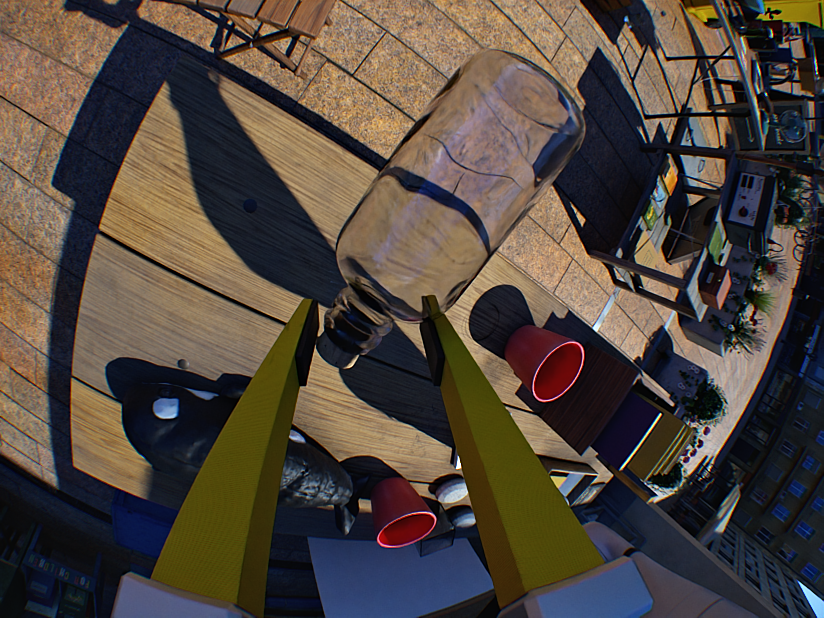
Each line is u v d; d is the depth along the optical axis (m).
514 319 0.509
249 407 0.061
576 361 0.475
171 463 0.271
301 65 0.815
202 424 0.302
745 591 0.913
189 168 0.278
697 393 2.146
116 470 0.323
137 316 0.296
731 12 0.599
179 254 0.300
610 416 0.504
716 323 2.131
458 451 0.071
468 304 0.464
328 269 0.372
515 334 0.505
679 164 1.723
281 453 0.062
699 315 1.258
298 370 0.083
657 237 1.598
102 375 0.290
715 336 2.121
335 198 0.350
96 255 0.257
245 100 0.279
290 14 0.476
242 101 0.278
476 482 0.057
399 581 1.070
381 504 0.466
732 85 1.644
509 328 0.510
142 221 0.272
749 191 1.004
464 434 0.067
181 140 0.266
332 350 0.098
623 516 2.340
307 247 0.355
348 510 0.460
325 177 0.338
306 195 0.336
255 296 0.348
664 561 1.749
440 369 0.089
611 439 0.497
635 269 1.343
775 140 1.472
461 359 0.085
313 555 1.132
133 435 0.259
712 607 0.107
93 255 0.255
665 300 1.472
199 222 0.300
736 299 2.036
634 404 0.493
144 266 0.286
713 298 1.106
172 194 0.279
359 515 0.533
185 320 0.322
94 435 0.298
